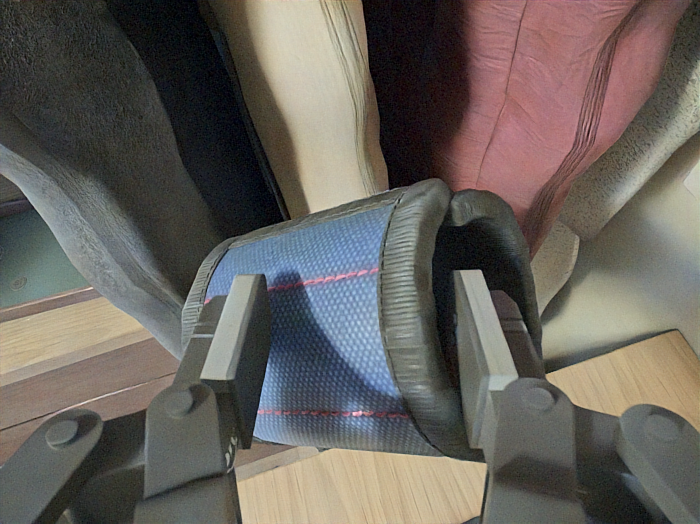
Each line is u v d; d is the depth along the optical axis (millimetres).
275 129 232
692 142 401
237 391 99
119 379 631
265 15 151
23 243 587
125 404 701
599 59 163
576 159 196
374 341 115
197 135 309
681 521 73
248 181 463
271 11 148
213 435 85
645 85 170
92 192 151
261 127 250
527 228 250
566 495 73
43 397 609
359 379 119
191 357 107
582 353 703
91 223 160
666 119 252
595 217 345
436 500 434
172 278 189
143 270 175
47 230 592
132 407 718
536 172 207
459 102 215
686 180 211
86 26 145
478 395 99
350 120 163
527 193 227
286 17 145
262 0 147
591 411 92
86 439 85
